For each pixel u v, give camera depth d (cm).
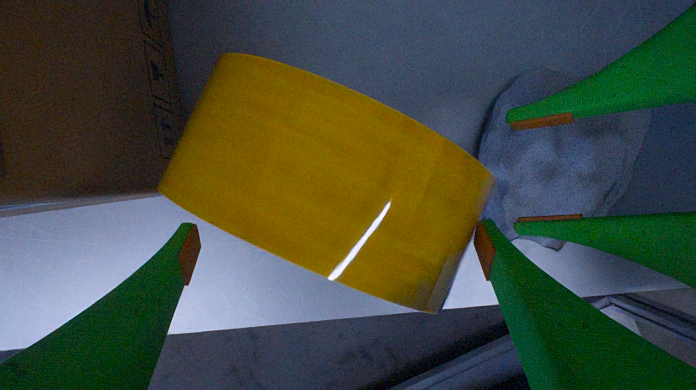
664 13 35.4
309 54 34.8
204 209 12.1
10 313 34.8
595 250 35.8
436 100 35.2
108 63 23.7
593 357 9.8
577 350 10.0
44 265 34.7
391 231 12.0
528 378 11.0
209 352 125.5
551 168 32.6
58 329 10.4
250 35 34.6
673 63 11.2
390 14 34.9
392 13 34.9
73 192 19.1
